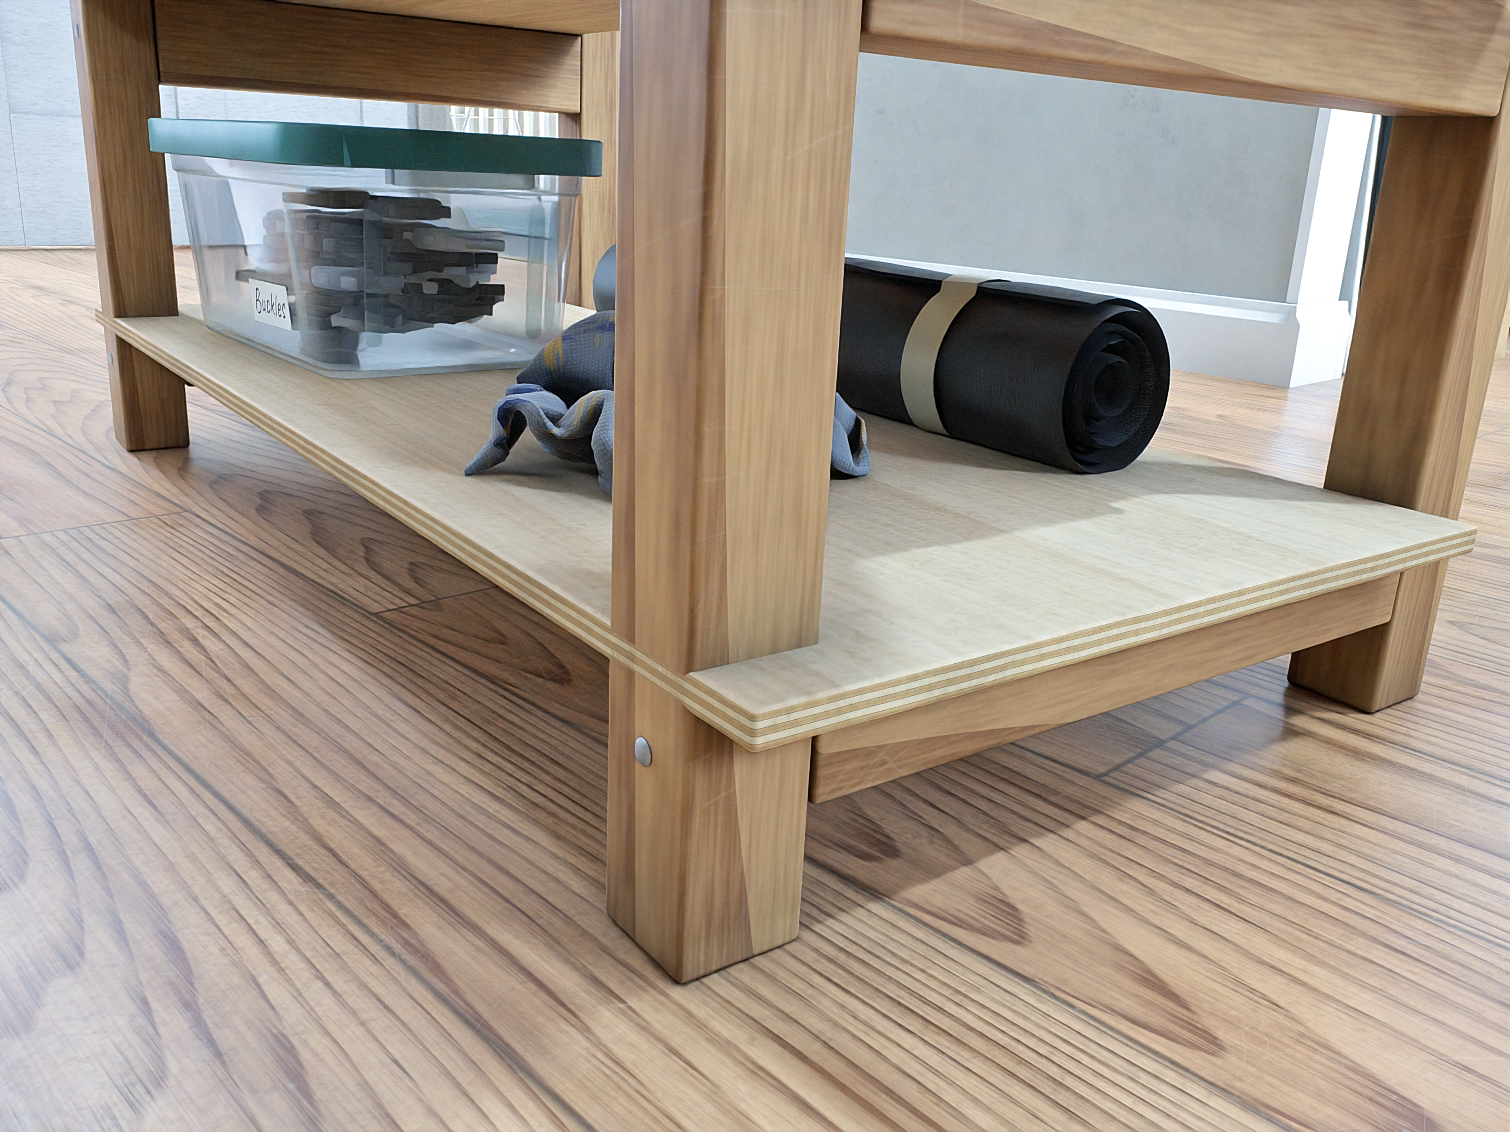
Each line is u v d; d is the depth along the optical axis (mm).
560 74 1037
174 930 373
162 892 392
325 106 2687
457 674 565
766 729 312
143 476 861
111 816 434
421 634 609
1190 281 1584
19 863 403
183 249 2538
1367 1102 328
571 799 461
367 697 537
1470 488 1030
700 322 303
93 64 844
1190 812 475
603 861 422
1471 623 703
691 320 306
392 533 764
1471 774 518
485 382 721
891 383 640
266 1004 344
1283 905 417
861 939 386
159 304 907
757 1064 331
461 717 523
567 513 468
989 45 331
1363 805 487
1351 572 465
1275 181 1488
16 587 643
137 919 378
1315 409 1364
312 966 360
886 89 1866
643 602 344
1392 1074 339
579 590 386
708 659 331
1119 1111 321
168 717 509
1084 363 554
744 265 304
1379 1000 370
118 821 431
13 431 968
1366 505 542
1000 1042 344
